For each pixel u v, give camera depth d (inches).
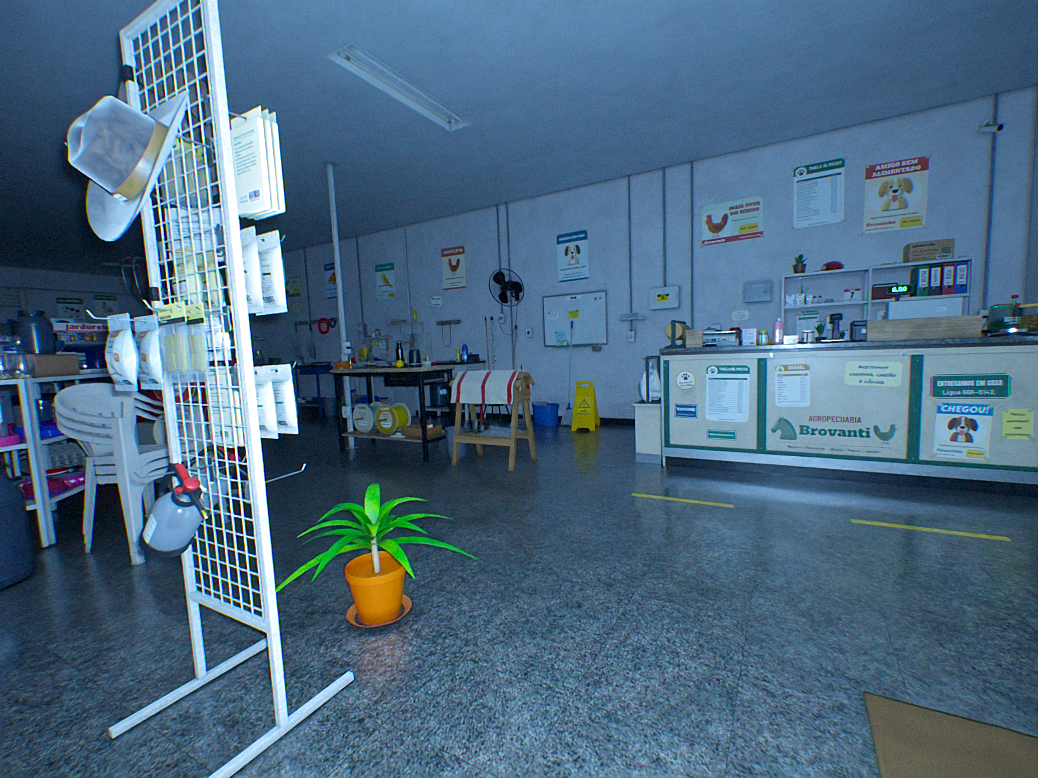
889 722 47.61
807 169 183.48
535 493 128.21
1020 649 58.18
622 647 61.77
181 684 58.25
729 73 137.06
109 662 63.15
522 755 46.06
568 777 43.51
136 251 323.88
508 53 123.41
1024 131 153.58
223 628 70.02
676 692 53.46
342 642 65.38
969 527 94.49
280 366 50.79
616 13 110.16
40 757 48.23
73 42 112.23
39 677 60.69
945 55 132.61
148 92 56.02
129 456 93.90
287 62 123.28
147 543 48.21
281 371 50.81
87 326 207.50
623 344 227.23
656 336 219.07
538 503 119.92
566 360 242.98
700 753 45.45
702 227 204.29
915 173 167.91
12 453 120.91
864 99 155.66
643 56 127.17
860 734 46.83
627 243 221.07
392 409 181.77
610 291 227.58
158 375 49.95
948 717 47.94
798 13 112.78
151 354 49.53
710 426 141.90
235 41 114.29
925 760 43.44
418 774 44.47
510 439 152.60
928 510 104.31
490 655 61.28
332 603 75.78
